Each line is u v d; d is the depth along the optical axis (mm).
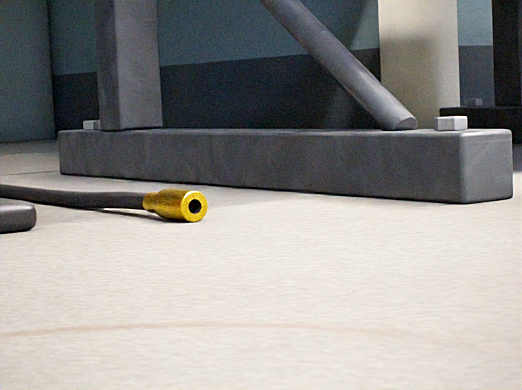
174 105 1766
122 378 294
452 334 328
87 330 357
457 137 667
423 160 691
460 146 666
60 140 1087
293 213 665
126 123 992
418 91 1412
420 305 373
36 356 324
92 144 1035
